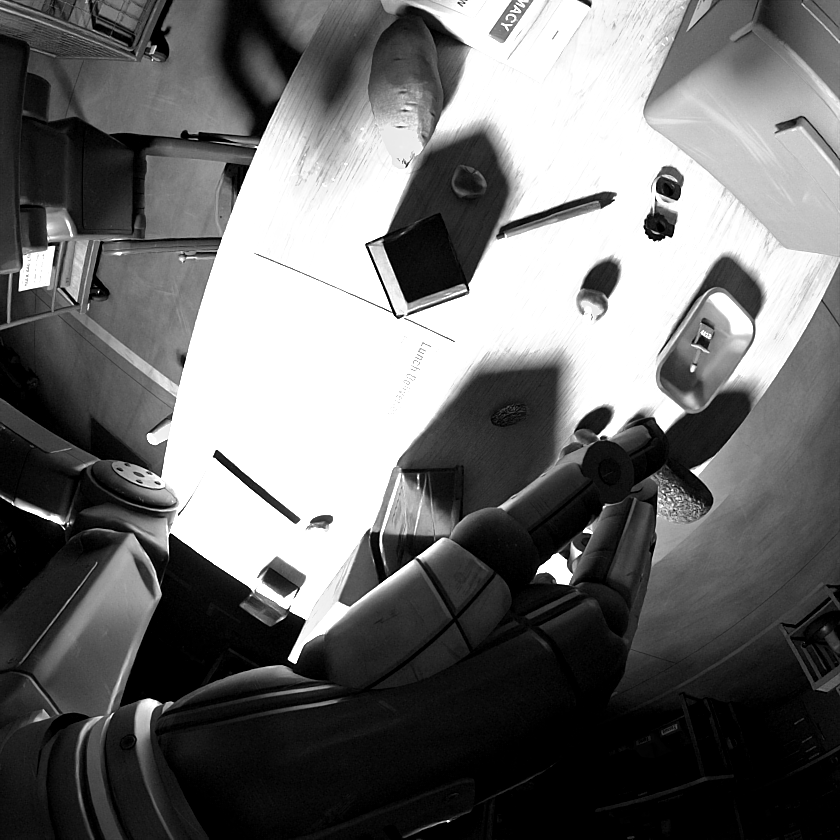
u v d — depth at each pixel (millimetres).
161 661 3796
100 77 1275
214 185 1325
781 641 1207
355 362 447
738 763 1324
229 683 54
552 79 281
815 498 951
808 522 990
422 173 355
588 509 71
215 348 500
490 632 55
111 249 683
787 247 238
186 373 532
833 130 87
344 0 300
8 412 249
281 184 399
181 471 616
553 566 470
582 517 70
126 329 1711
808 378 863
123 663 110
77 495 238
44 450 232
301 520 567
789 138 121
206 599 2457
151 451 1970
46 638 79
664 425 362
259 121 1191
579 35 253
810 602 1066
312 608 623
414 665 51
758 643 1272
